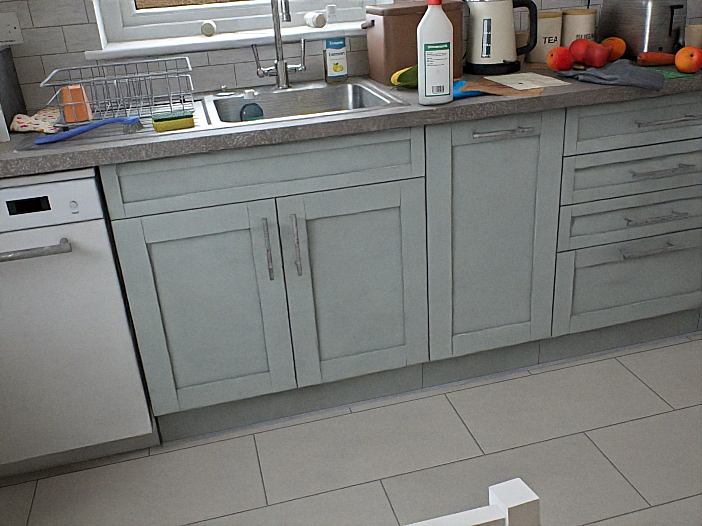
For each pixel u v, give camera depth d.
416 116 1.662
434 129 1.730
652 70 1.826
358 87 2.036
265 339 1.842
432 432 1.947
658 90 1.775
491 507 0.575
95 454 1.929
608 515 1.626
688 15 2.423
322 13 2.286
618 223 1.999
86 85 1.887
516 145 1.815
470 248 1.903
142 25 2.166
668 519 1.604
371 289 1.874
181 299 1.743
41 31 1.930
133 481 1.839
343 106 2.075
